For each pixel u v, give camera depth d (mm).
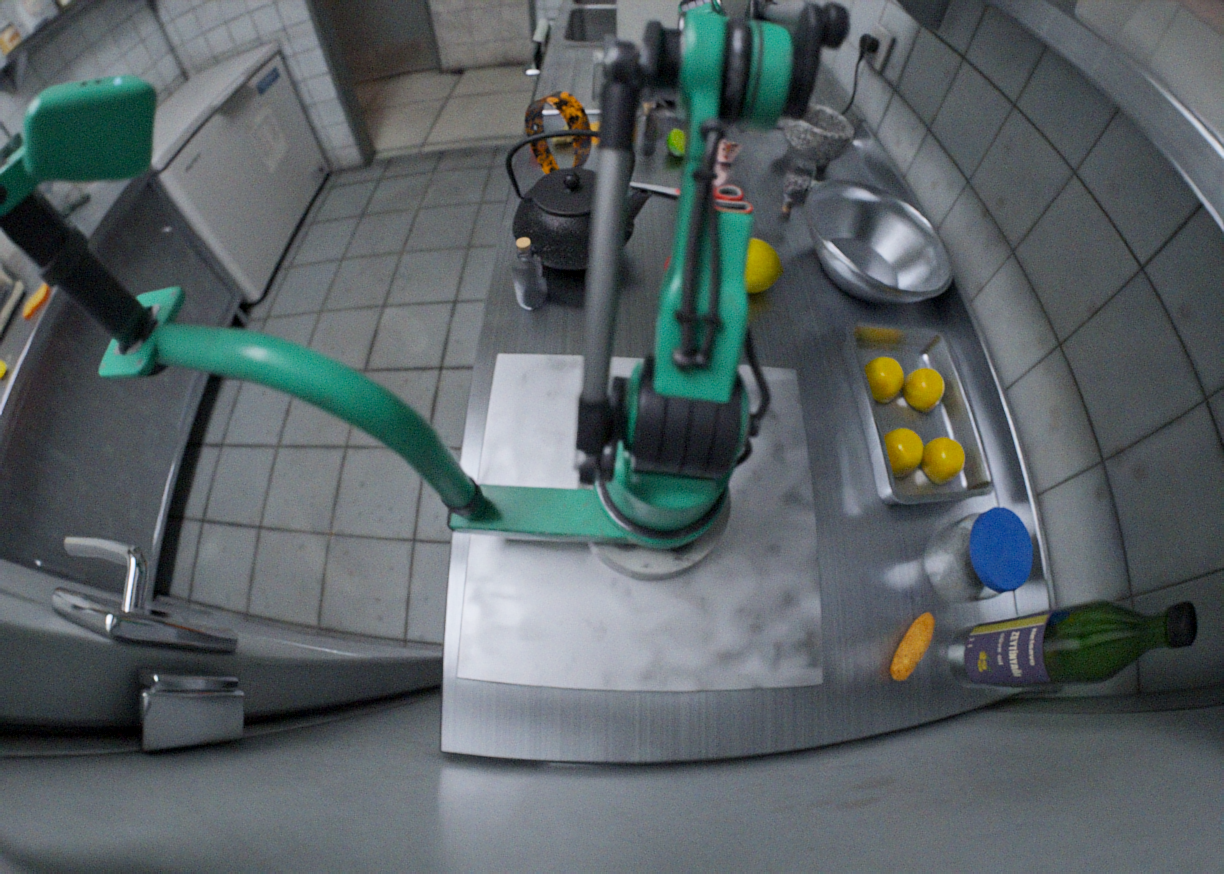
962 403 506
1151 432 266
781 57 163
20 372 601
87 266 143
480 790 309
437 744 446
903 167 666
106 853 75
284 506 1378
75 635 172
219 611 1224
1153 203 217
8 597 170
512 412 517
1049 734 244
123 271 964
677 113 202
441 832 218
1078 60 121
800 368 563
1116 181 257
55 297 687
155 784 155
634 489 312
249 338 193
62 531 764
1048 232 380
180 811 141
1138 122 100
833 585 459
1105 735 187
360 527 1360
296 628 1225
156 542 1161
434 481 291
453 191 1978
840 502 495
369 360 1600
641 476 298
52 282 126
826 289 618
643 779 359
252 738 314
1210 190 72
